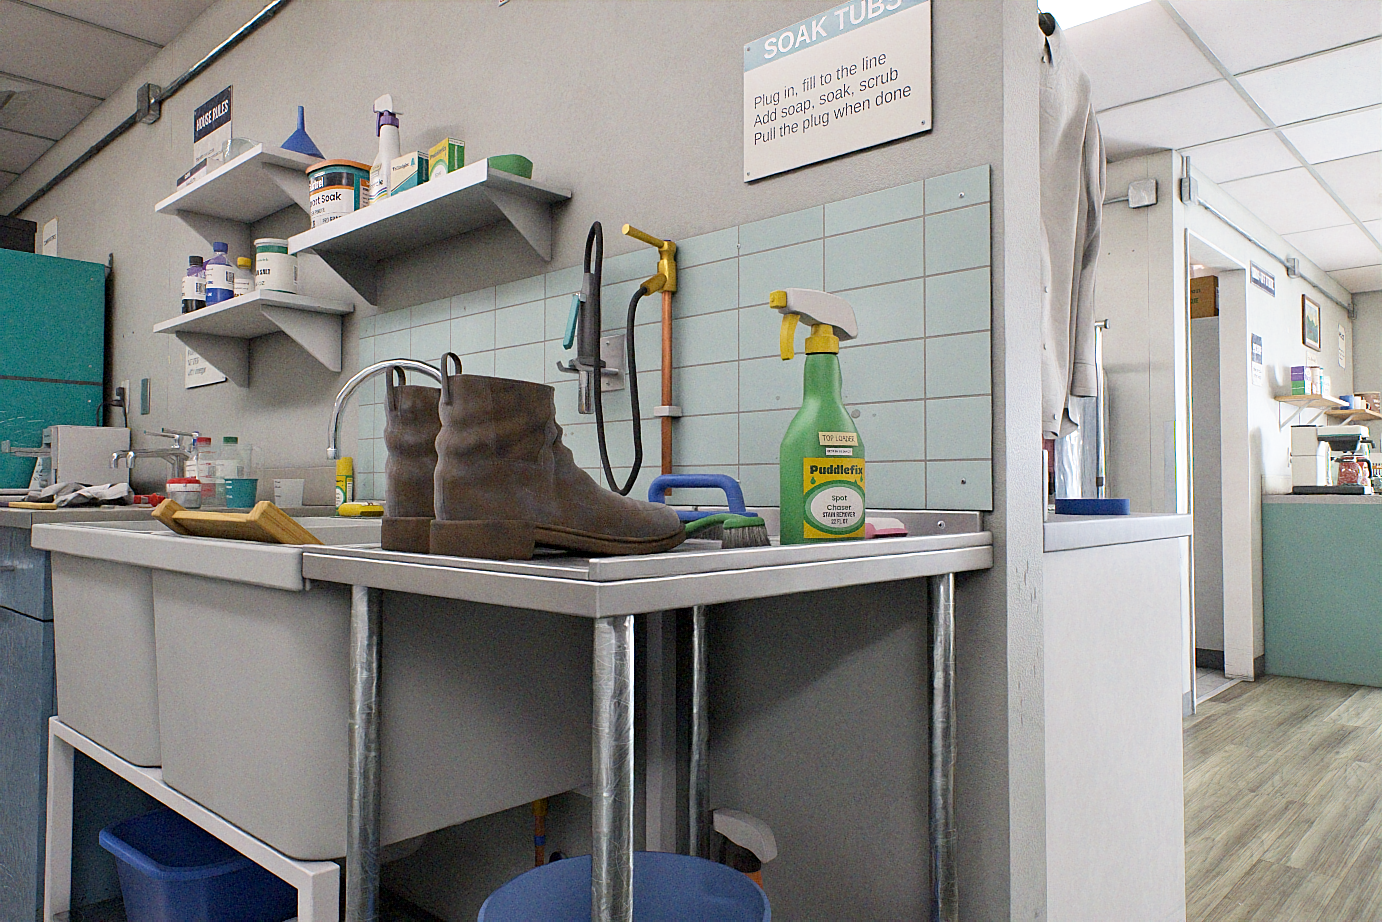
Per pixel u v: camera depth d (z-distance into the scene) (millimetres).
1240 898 2201
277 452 2422
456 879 1833
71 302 3245
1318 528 4732
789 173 1319
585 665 1273
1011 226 1117
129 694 1384
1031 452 1145
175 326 2354
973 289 1120
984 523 1111
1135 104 3503
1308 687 4539
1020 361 1128
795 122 1304
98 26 2920
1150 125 3702
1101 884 1303
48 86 3356
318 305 2096
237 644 1114
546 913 1047
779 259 1320
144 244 3147
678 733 1440
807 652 1280
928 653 1085
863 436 1220
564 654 1246
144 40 3008
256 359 2522
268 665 1056
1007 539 1094
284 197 2326
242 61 2625
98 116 3521
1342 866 2391
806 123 1291
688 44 1458
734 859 1207
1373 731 3721
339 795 1028
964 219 1130
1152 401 3984
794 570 824
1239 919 2094
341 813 1029
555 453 897
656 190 1499
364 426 2107
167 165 3014
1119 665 1371
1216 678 4745
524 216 1631
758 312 1343
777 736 1311
